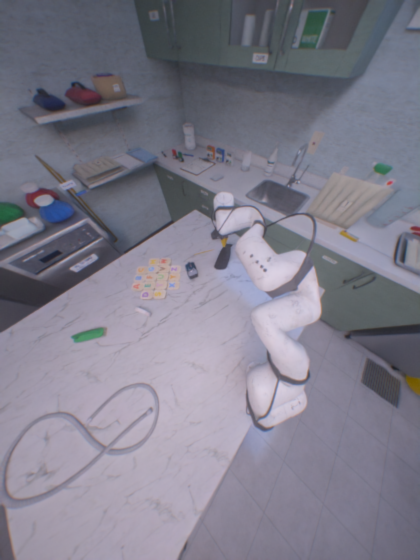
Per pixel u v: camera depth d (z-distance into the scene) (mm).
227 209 422
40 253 755
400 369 1164
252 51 671
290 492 909
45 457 517
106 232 1482
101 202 1292
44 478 493
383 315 918
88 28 775
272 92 914
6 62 672
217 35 708
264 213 956
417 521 858
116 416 574
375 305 907
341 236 837
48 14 681
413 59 592
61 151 950
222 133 1284
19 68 702
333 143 893
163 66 1083
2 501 458
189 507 465
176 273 909
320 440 1027
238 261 973
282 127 996
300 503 888
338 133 853
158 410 575
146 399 601
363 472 953
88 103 773
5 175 844
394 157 783
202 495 477
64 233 780
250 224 446
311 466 964
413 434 1046
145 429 556
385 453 997
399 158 775
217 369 657
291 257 285
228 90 1051
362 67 612
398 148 756
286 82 850
